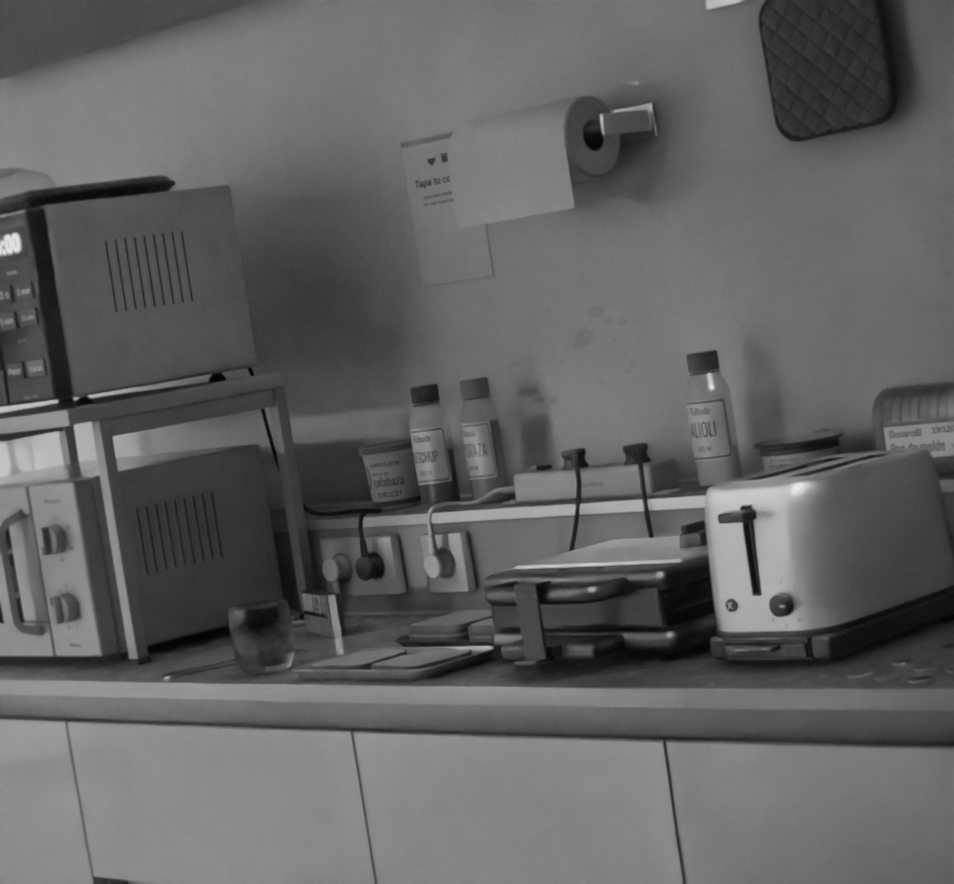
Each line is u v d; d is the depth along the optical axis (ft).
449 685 9.331
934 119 9.840
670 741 8.649
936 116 9.831
